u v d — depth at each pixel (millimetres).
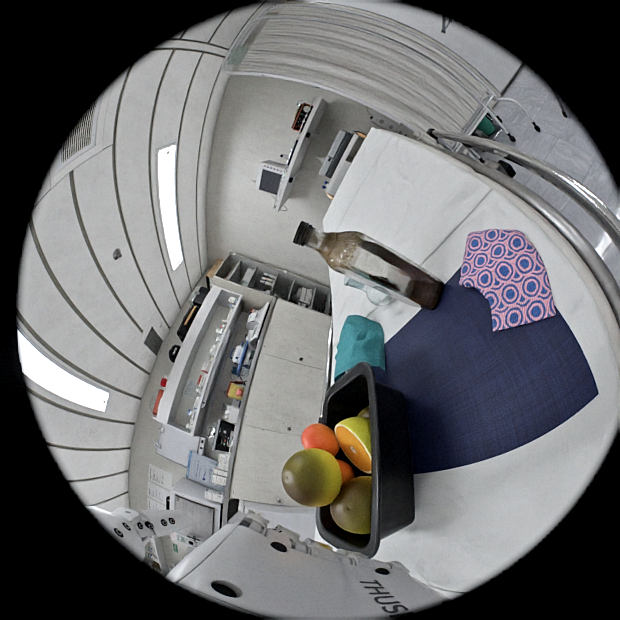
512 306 135
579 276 61
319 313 2208
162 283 1400
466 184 221
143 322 1204
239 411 1300
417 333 275
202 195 1500
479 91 324
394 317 350
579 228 220
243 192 1587
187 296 2062
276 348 1762
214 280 1914
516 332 127
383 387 226
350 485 148
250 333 2010
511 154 135
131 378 1050
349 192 719
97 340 603
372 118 965
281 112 968
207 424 1467
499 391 125
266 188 1363
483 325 169
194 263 1978
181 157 874
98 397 543
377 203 510
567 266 75
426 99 504
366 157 608
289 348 1820
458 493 103
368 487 139
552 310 89
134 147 390
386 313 381
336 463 168
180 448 1127
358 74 459
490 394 133
